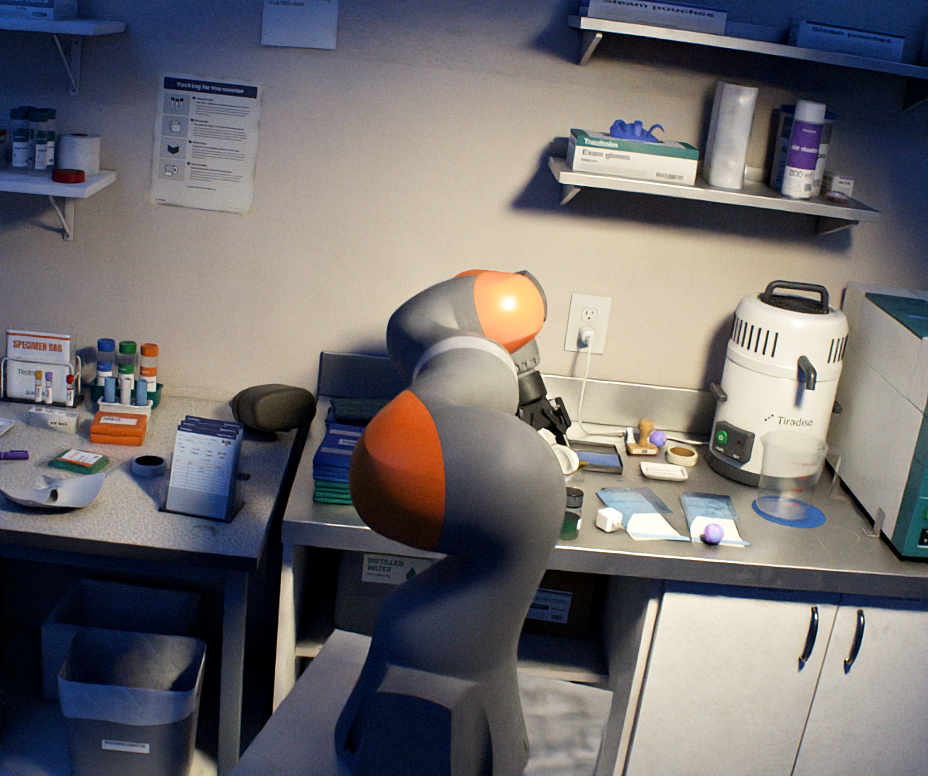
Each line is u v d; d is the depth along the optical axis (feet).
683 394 8.468
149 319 8.304
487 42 7.751
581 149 7.344
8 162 7.873
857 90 7.864
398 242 8.159
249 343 8.368
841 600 6.773
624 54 7.783
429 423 4.265
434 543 4.250
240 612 6.485
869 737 7.080
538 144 7.963
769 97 7.877
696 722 7.015
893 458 7.030
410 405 4.415
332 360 8.359
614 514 6.754
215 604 9.004
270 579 8.722
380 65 7.789
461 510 4.158
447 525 4.184
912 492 6.701
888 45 7.311
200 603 8.727
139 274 8.203
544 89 7.850
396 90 7.841
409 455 4.179
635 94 7.866
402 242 8.160
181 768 7.254
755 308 7.510
